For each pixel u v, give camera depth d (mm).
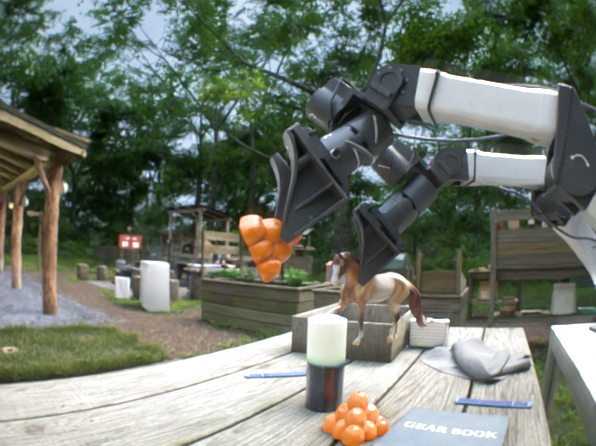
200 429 383
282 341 915
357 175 29211
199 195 28198
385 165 587
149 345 1830
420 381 569
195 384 557
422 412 408
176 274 9593
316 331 479
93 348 1686
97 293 6212
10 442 220
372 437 364
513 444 286
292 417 443
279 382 592
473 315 4948
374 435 366
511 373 528
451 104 374
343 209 11926
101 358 1477
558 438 1077
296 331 820
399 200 574
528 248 2783
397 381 598
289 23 14530
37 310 3753
